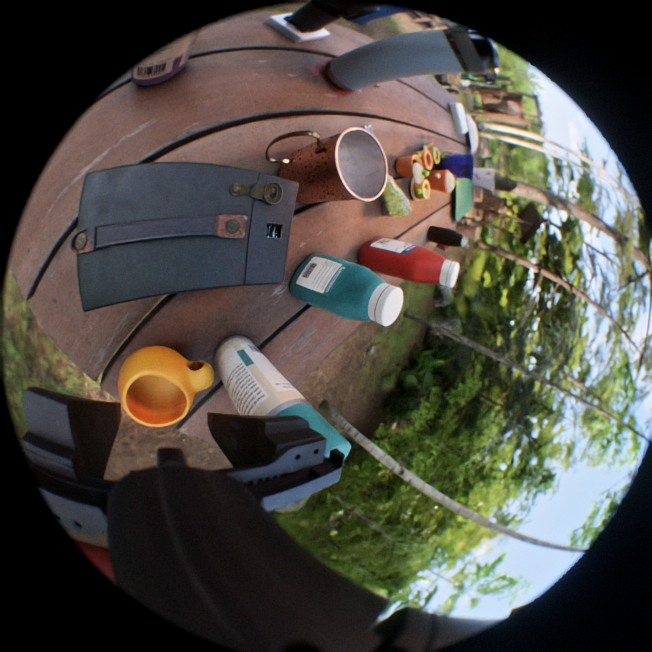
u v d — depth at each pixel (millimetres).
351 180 198
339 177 133
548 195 2232
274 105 113
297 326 320
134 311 131
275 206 107
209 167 65
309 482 72
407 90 183
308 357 374
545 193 2289
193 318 191
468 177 356
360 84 113
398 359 3357
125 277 59
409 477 1275
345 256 328
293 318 313
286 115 140
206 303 197
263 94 94
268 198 99
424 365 3585
